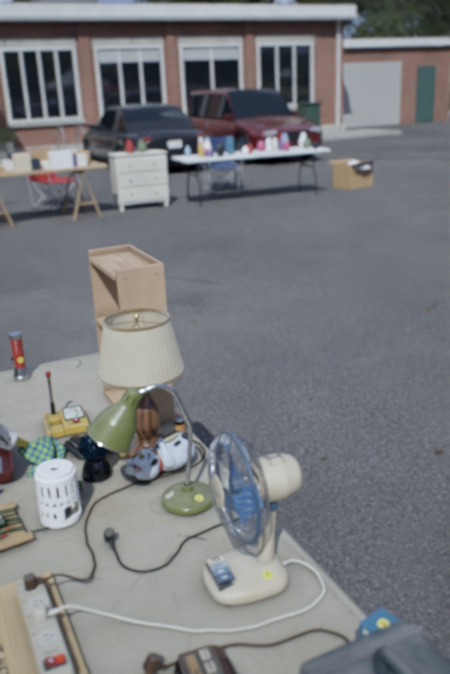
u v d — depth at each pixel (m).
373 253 7.499
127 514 1.819
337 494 3.172
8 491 1.948
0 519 1.747
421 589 2.562
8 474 1.979
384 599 2.521
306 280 6.596
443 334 5.069
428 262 7.040
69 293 6.516
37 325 5.660
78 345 5.174
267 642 1.383
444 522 2.940
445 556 2.732
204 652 1.280
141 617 1.463
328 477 3.311
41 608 1.387
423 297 5.936
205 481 1.954
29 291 6.641
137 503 1.865
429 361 4.602
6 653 1.364
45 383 2.661
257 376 4.487
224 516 1.460
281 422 3.866
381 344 4.932
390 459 3.443
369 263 7.101
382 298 5.958
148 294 2.152
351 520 2.981
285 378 4.438
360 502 3.105
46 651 1.318
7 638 1.402
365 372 4.474
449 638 2.334
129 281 2.113
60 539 1.729
